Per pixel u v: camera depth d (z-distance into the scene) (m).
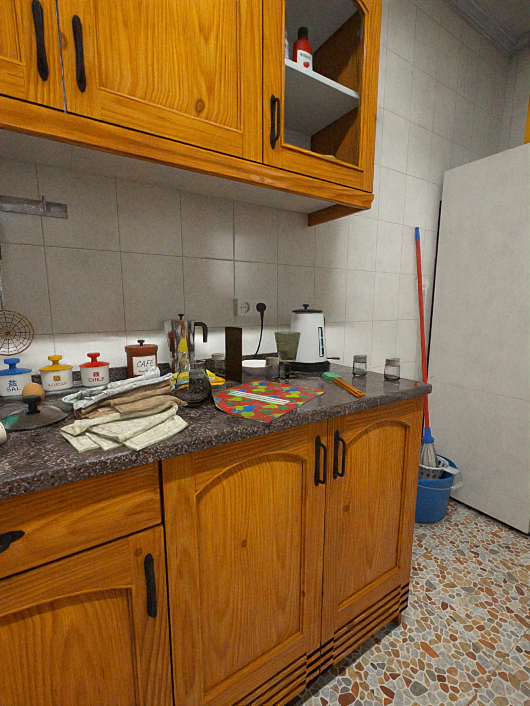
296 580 0.851
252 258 1.295
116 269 1.042
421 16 1.614
